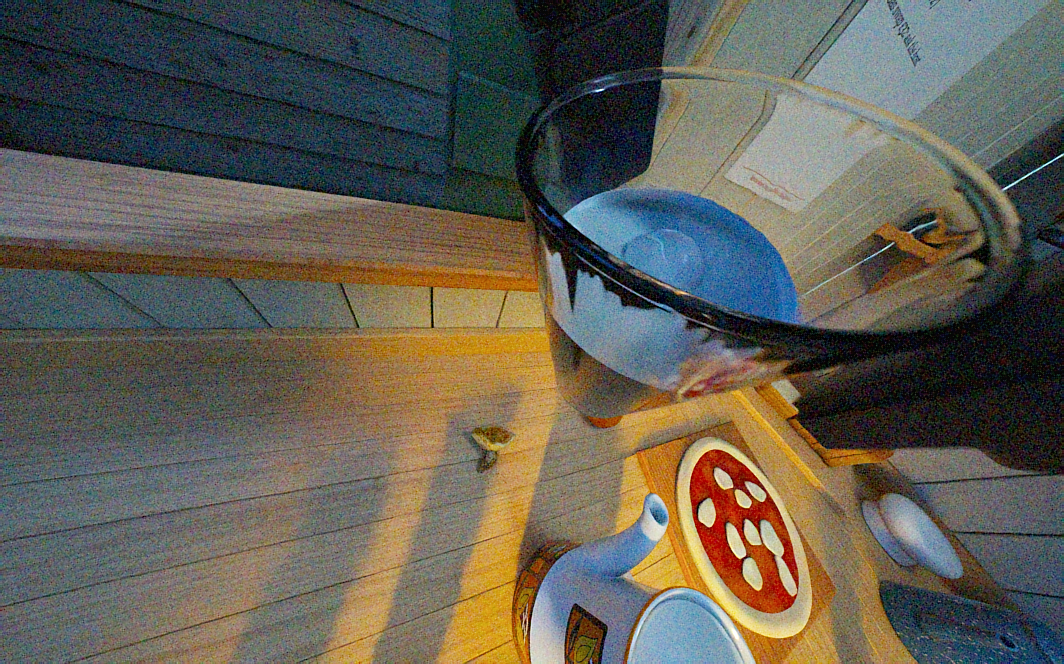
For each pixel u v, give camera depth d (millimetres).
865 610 348
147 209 174
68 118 521
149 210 174
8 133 509
